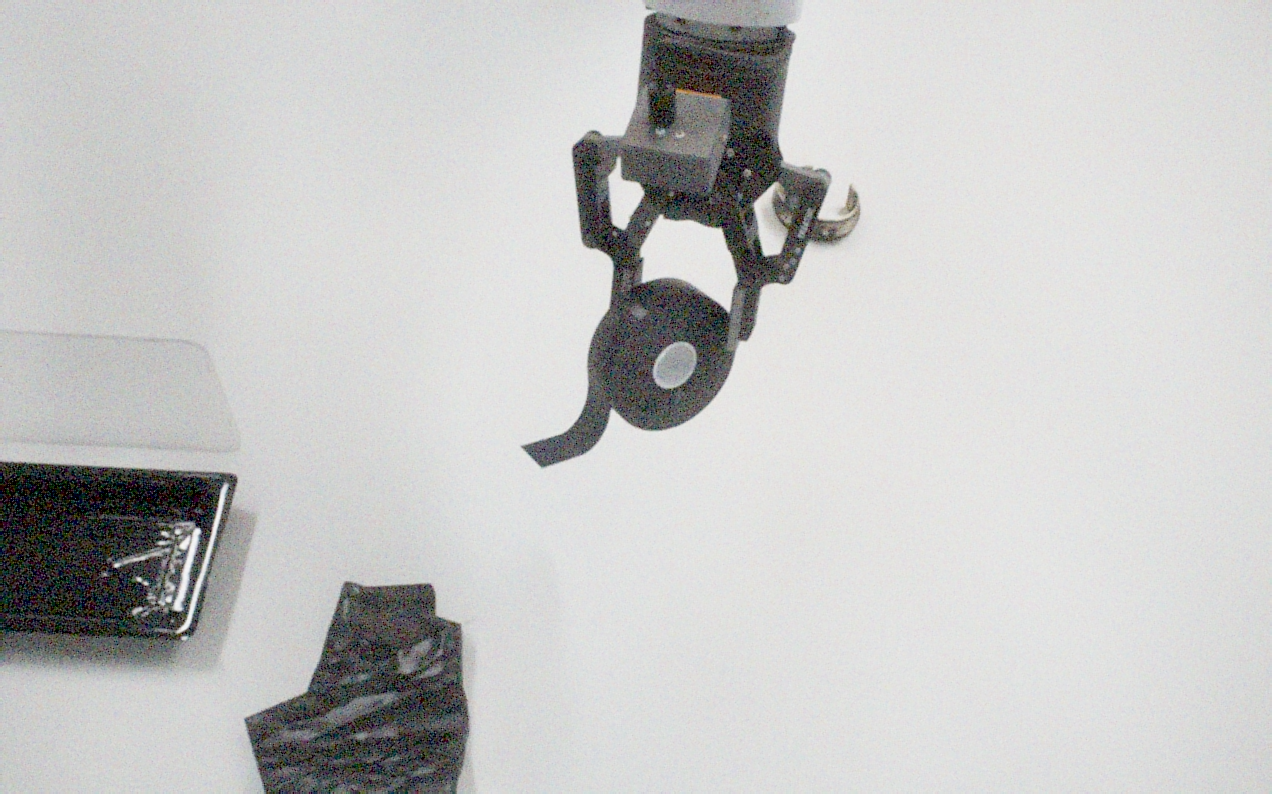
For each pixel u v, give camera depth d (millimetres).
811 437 942
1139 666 838
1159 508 909
